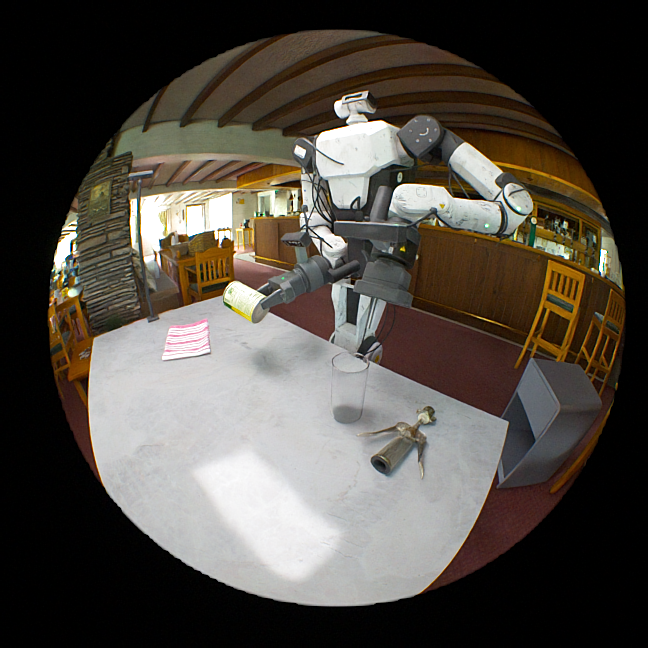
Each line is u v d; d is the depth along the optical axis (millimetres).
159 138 1323
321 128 2335
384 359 1968
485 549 475
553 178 1241
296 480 340
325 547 228
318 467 369
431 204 387
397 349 2121
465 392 1557
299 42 591
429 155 481
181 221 8865
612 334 953
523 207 349
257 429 439
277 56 748
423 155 470
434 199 386
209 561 156
